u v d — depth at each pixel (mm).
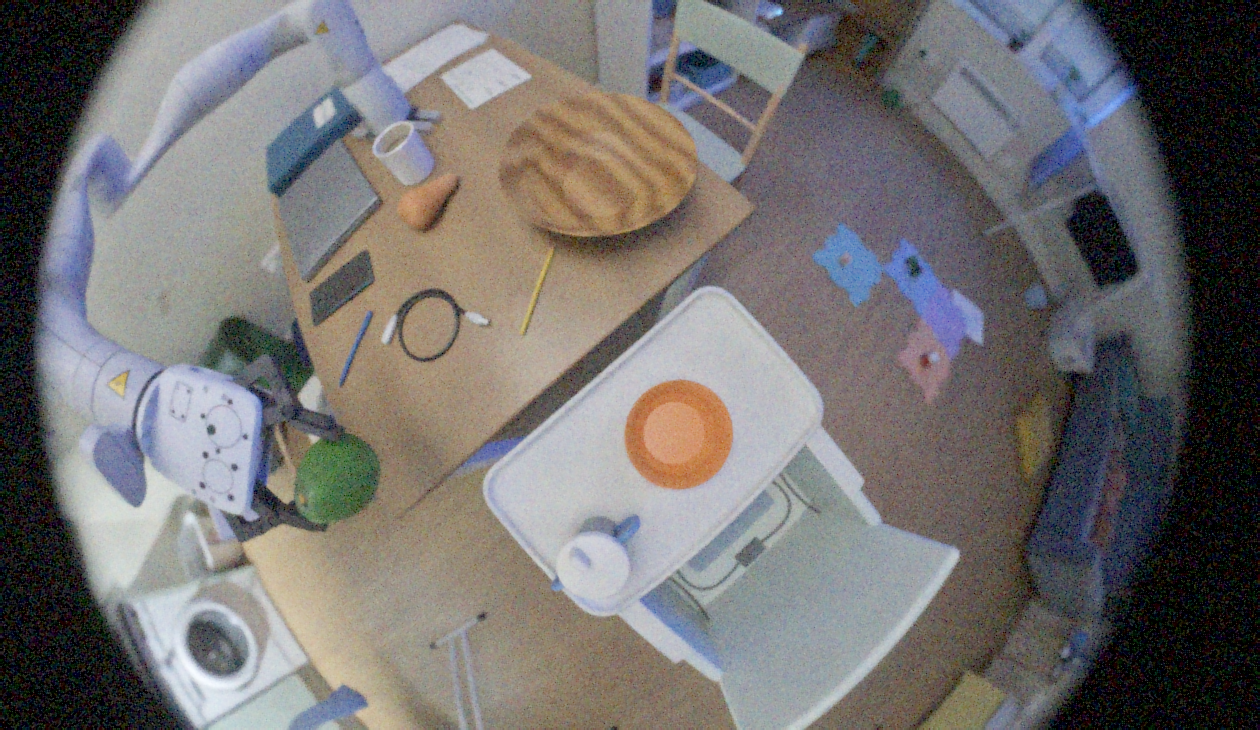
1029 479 952
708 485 386
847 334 1189
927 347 1156
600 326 447
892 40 1174
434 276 471
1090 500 508
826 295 1229
